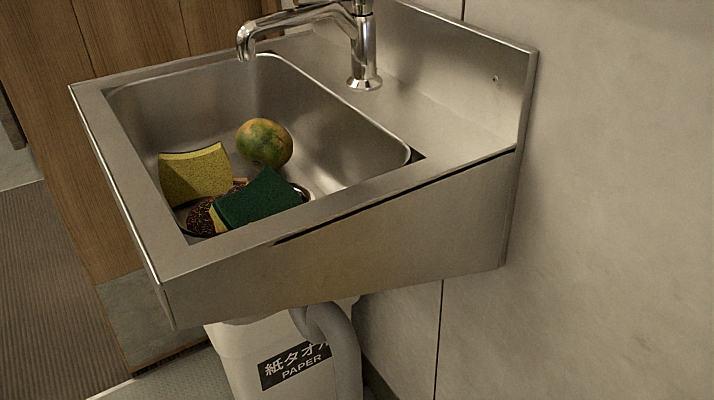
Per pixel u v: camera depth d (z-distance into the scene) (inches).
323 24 33.15
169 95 30.30
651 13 16.12
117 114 28.47
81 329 56.80
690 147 16.44
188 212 28.01
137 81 29.17
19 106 35.72
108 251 44.12
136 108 29.63
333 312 27.75
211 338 36.60
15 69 34.59
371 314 43.42
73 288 61.81
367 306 43.59
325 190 29.07
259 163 29.39
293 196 24.04
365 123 25.02
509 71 21.18
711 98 15.45
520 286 25.78
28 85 35.41
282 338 38.33
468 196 22.15
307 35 34.12
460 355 33.05
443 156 21.83
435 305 33.69
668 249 18.25
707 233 16.88
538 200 22.82
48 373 52.42
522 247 24.72
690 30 15.33
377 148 24.77
